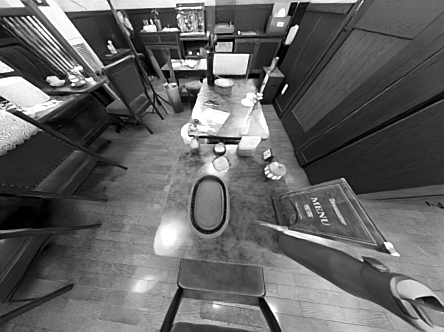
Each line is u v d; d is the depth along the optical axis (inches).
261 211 15.23
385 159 24.04
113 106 49.50
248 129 23.27
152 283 28.35
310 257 8.79
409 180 20.88
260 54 85.52
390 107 23.27
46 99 34.79
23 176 23.05
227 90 33.52
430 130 19.13
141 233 34.65
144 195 41.60
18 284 25.58
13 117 20.53
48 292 27.85
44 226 36.38
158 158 51.55
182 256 12.69
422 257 30.04
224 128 25.51
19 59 42.91
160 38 82.34
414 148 20.58
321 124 38.98
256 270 18.27
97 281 28.78
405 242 31.94
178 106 68.69
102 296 27.26
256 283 17.39
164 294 27.23
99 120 60.21
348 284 6.47
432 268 28.78
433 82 18.71
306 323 24.32
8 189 21.45
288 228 13.42
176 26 85.23
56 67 51.23
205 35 83.47
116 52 75.70
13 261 21.44
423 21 20.13
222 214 14.94
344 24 33.26
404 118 21.91
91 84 42.04
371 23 27.33
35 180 24.86
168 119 69.02
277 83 64.58
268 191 16.81
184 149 22.08
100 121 60.74
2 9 35.77
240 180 17.96
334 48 36.14
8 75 40.73
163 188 43.03
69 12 57.88
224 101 32.54
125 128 61.38
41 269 30.36
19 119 21.23
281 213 14.55
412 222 34.72
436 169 18.38
